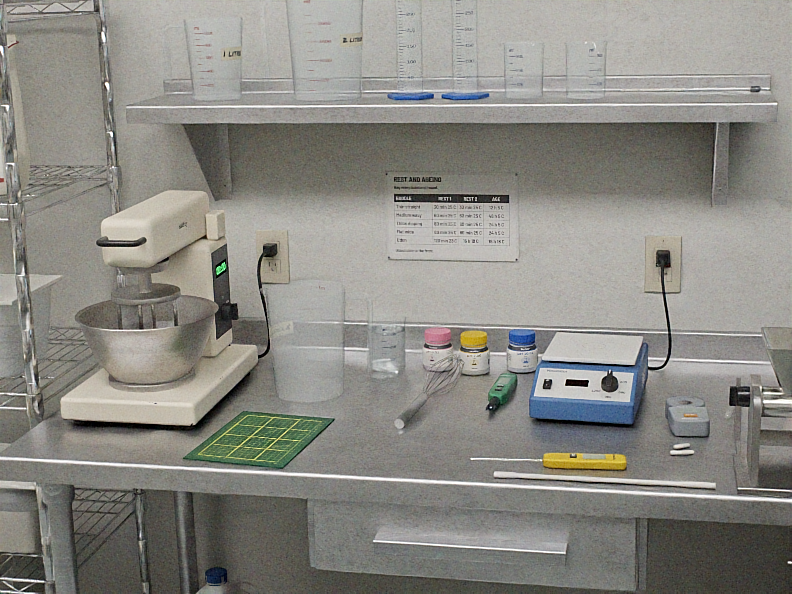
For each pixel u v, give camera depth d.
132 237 2.280
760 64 2.487
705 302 2.617
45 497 2.263
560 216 2.635
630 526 2.023
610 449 2.167
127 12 2.716
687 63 2.514
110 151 2.713
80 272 2.881
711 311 2.619
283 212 2.752
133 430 2.318
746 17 2.472
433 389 2.410
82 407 2.324
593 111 2.354
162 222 2.325
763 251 2.570
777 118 2.505
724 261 2.590
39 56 2.779
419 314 2.745
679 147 2.555
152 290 2.387
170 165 2.778
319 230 2.745
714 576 2.752
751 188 2.546
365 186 2.702
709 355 2.611
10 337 2.785
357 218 2.722
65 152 2.819
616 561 2.041
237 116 2.491
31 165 2.777
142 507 2.901
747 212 2.558
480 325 2.699
